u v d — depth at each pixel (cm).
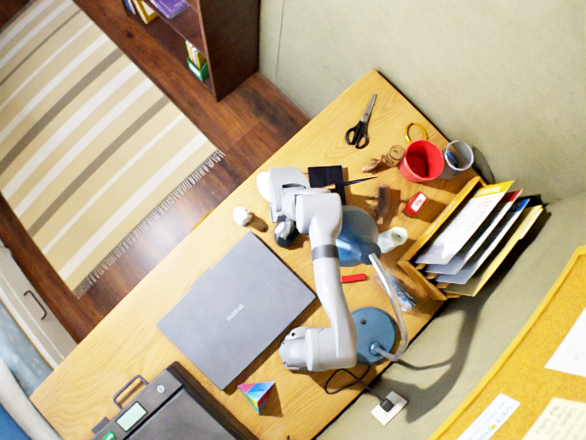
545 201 108.5
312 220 74.5
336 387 112.6
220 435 93.4
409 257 110.3
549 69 75.9
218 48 156.9
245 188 118.8
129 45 201.6
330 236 73.2
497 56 86.0
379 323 113.9
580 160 86.1
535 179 106.0
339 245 86.3
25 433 107.5
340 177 118.8
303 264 116.9
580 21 60.4
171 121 196.4
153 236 189.0
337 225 74.4
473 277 101.2
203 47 161.0
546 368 55.4
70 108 194.3
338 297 67.2
